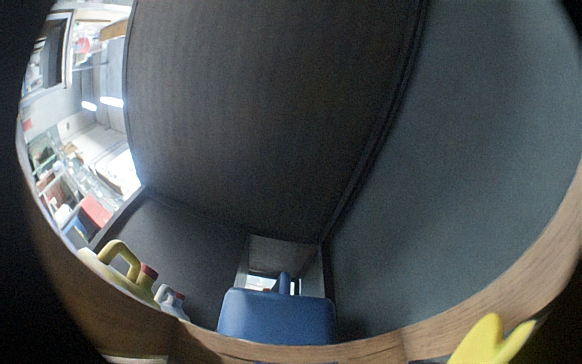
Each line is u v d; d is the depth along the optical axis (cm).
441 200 22.6
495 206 11.8
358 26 33.5
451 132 23.3
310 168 51.5
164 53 33.0
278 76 39.3
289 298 21.7
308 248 72.6
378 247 35.9
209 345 6.2
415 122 34.7
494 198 12.3
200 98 40.7
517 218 7.6
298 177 52.9
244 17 31.7
